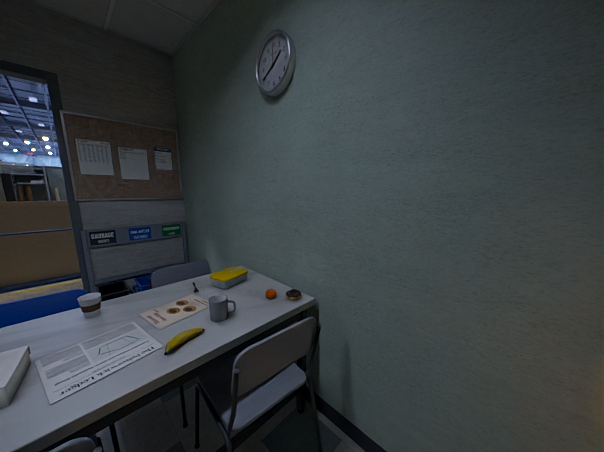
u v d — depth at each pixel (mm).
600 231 574
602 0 530
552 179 619
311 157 1191
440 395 892
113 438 1042
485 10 668
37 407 619
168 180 2372
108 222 2088
